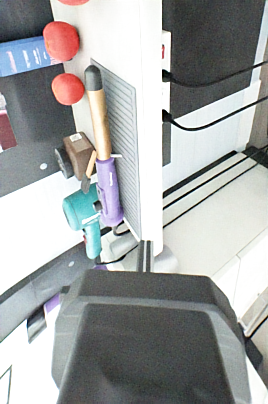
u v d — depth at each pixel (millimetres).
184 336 157
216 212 983
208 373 145
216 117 1095
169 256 765
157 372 143
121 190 506
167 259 759
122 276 190
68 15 467
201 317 166
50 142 660
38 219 770
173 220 953
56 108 633
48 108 621
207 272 805
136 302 173
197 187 674
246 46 971
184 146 1046
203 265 823
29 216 748
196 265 823
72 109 659
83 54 465
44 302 882
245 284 966
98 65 414
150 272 194
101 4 348
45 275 837
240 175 1128
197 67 864
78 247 891
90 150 572
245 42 958
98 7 358
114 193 476
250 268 933
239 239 890
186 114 929
